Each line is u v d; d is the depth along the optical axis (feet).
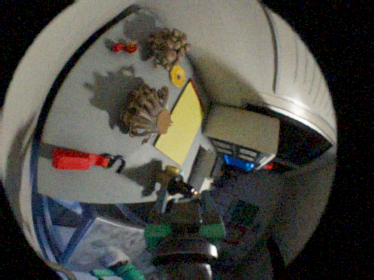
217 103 2.089
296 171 2.701
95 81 0.609
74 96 0.531
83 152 0.678
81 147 0.659
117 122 0.841
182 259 0.192
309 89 0.377
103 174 0.840
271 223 3.687
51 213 1.931
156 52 0.857
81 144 0.655
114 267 0.825
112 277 1.328
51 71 0.239
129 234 1.235
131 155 1.026
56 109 0.455
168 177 1.283
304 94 0.526
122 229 1.118
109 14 0.280
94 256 0.776
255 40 0.541
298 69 0.356
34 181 1.523
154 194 1.445
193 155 2.049
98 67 0.584
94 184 0.786
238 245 4.523
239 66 1.029
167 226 0.326
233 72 1.180
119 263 0.914
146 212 6.067
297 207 1.845
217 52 0.998
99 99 0.678
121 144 0.919
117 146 0.893
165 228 0.316
